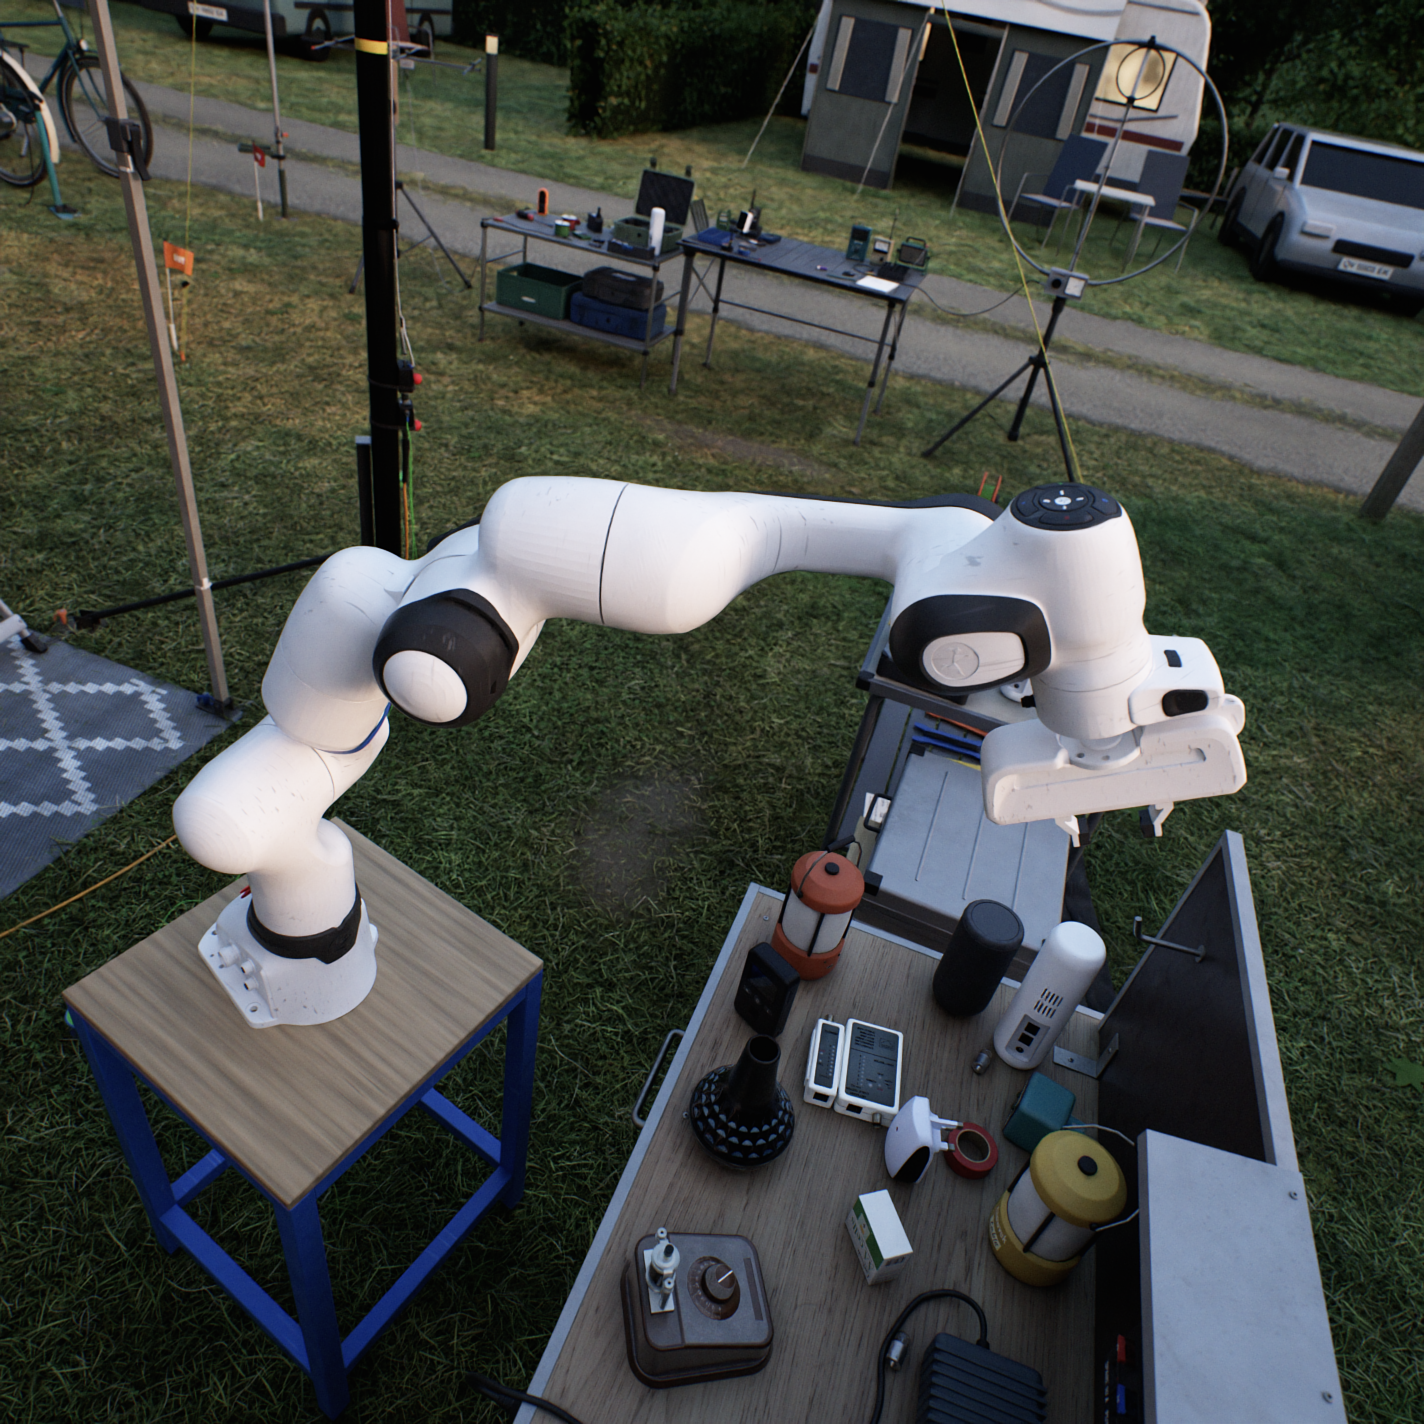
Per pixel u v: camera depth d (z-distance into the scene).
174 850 2.121
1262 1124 0.731
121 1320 1.416
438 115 11.199
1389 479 4.974
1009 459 4.927
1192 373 7.035
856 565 0.796
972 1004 1.141
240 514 3.308
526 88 14.821
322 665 0.813
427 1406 1.384
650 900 2.214
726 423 4.704
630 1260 0.893
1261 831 2.768
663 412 4.662
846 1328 0.875
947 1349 0.824
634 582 0.698
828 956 1.158
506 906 2.138
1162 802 0.771
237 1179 1.598
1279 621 3.910
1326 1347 0.594
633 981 2.042
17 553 2.902
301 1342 1.315
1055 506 0.644
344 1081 1.087
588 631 3.012
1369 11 24.481
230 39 13.609
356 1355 1.314
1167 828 2.724
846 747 2.802
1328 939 2.457
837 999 1.168
